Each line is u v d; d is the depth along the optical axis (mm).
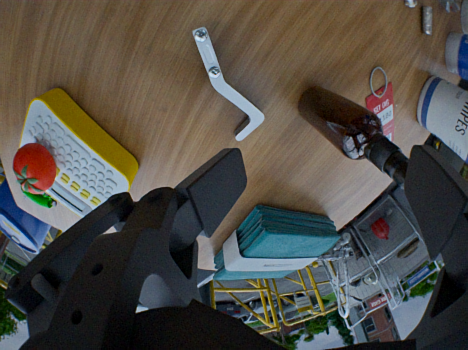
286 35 136
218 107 176
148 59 134
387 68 158
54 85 119
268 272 344
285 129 202
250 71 156
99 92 141
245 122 185
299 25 130
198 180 55
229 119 186
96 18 95
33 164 98
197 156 209
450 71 138
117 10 97
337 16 122
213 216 63
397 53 142
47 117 106
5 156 139
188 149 201
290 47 144
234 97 153
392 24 117
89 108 148
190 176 60
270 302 1629
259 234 252
